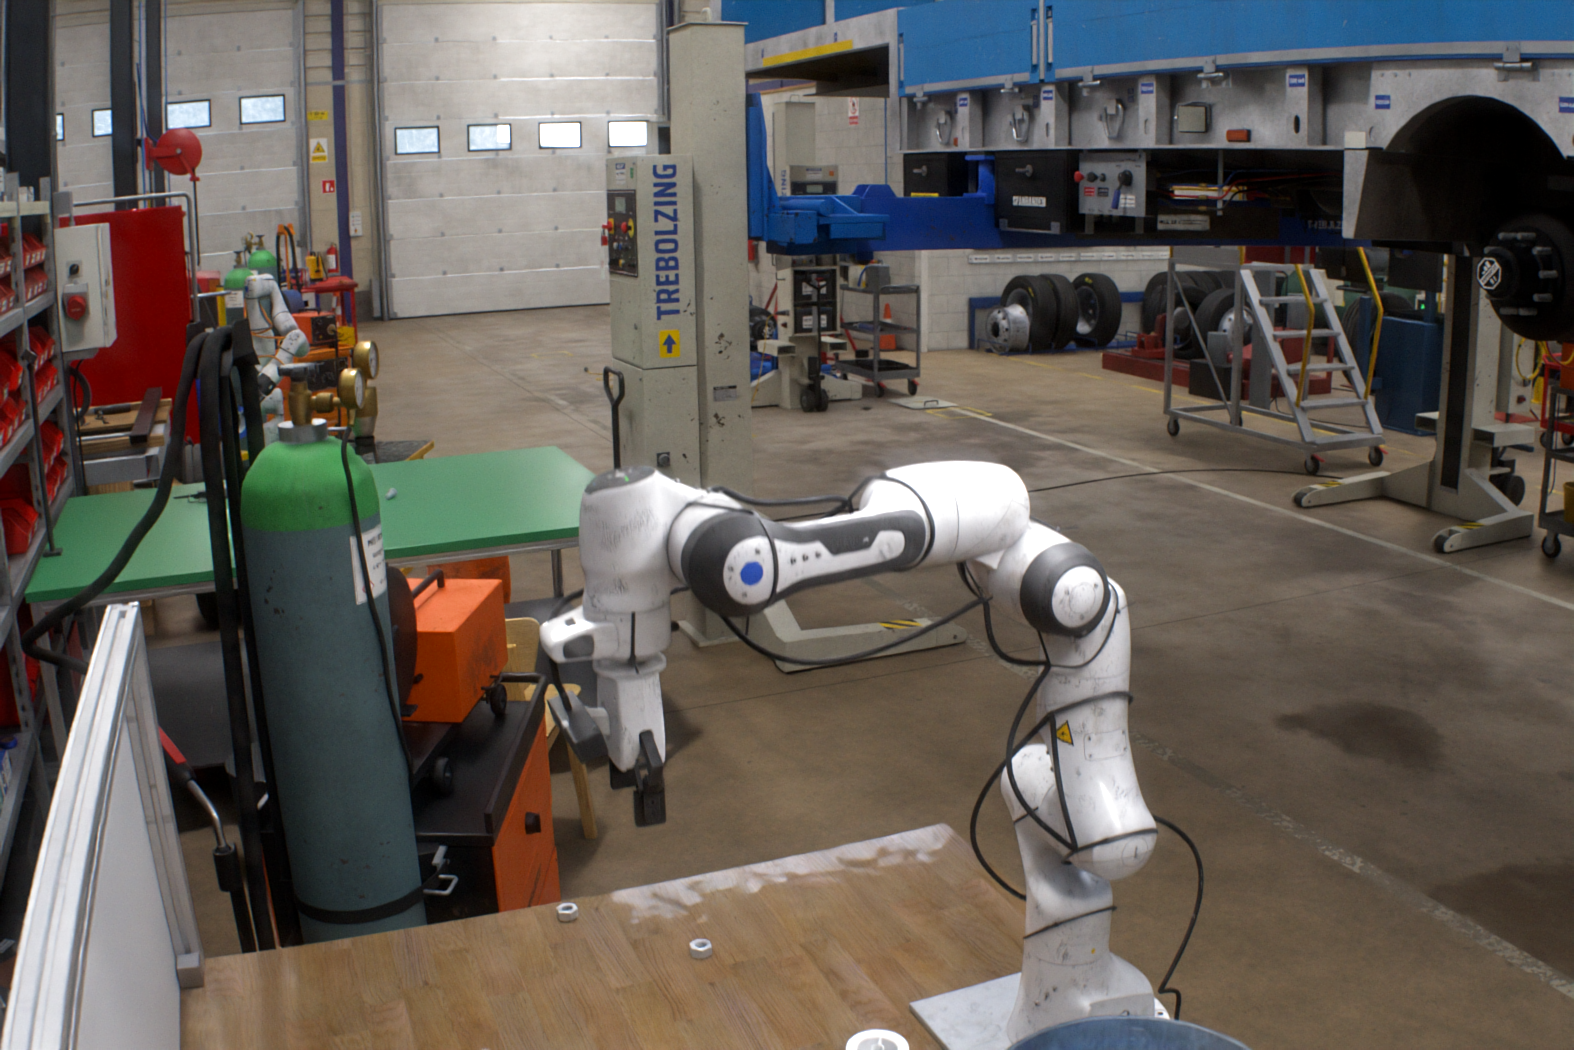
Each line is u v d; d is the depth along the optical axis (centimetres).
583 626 133.4
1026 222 549.5
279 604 207.1
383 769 219.9
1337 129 395.7
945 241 567.8
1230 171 535.6
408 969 191.5
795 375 1104.9
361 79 1825.1
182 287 769.0
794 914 208.5
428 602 285.2
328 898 219.8
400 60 1835.6
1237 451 930.7
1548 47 304.5
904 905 210.7
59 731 360.5
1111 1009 168.9
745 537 127.1
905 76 617.9
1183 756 442.0
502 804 253.1
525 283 1987.0
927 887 216.1
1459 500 741.1
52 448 472.4
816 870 222.2
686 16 1999.1
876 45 648.4
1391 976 308.1
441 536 402.4
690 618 574.1
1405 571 642.6
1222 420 1049.0
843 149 1553.2
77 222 734.4
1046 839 164.1
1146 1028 139.7
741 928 204.5
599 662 138.1
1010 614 152.3
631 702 134.4
